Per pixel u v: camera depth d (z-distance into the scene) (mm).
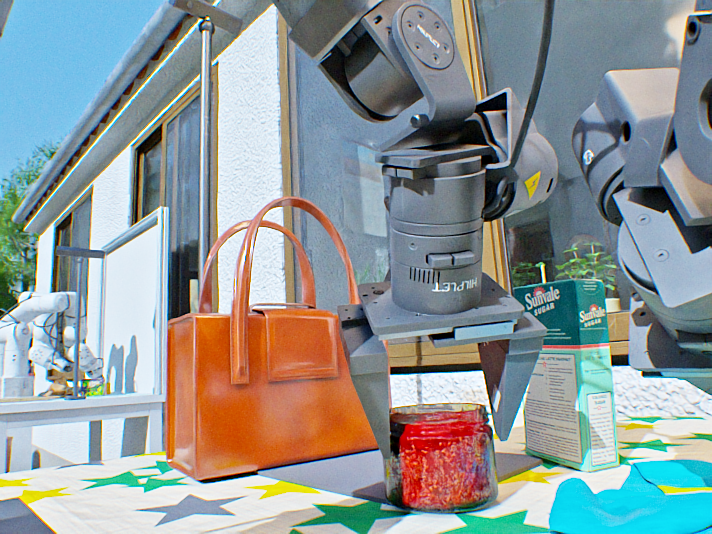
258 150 1860
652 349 304
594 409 442
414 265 317
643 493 339
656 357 301
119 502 422
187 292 2235
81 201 3748
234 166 1985
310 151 1863
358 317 362
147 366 2105
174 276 2375
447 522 330
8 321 1872
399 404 1252
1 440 1556
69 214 4049
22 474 554
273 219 1746
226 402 503
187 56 2304
